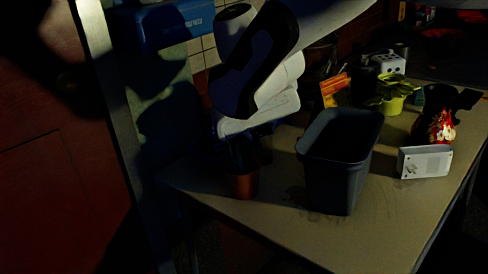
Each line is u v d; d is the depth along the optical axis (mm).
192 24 773
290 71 597
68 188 743
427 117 817
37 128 672
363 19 1590
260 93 566
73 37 676
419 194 728
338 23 415
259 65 476
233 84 536
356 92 1099
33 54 634
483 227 1572
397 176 787
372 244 628
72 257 792
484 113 991
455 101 851
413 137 851
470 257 1442
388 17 1781
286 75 594
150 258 977
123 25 711
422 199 714
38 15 623
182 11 745
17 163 657
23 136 658
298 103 806
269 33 431
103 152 788
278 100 783
